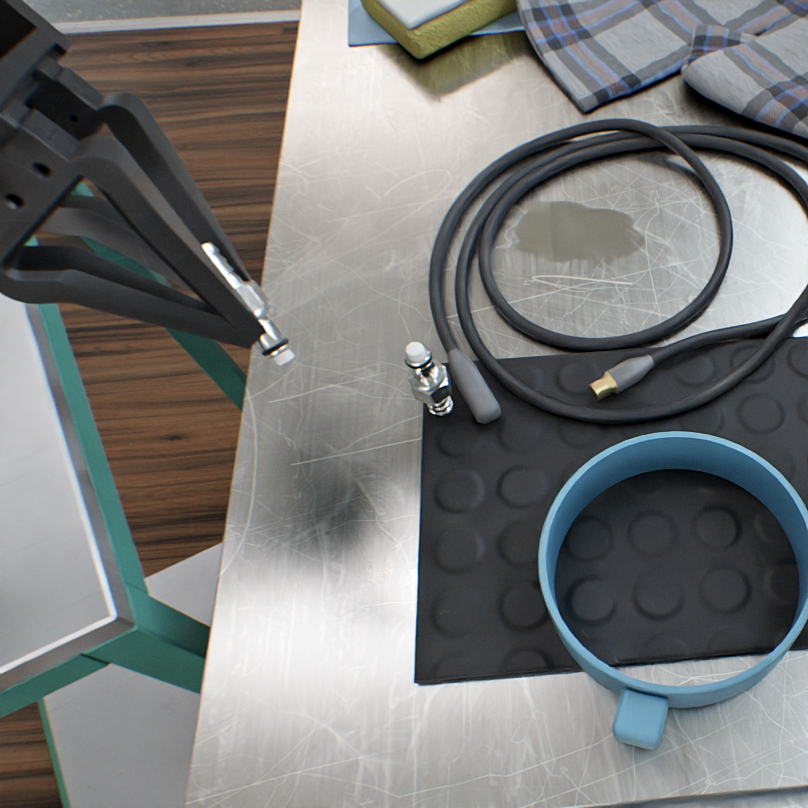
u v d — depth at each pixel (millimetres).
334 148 438
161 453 1332
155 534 1270
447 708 309
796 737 304
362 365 377
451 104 453
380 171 431
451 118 448
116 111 256
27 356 384
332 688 313
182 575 975
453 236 411
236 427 1353
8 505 350
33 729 1142
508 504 342
